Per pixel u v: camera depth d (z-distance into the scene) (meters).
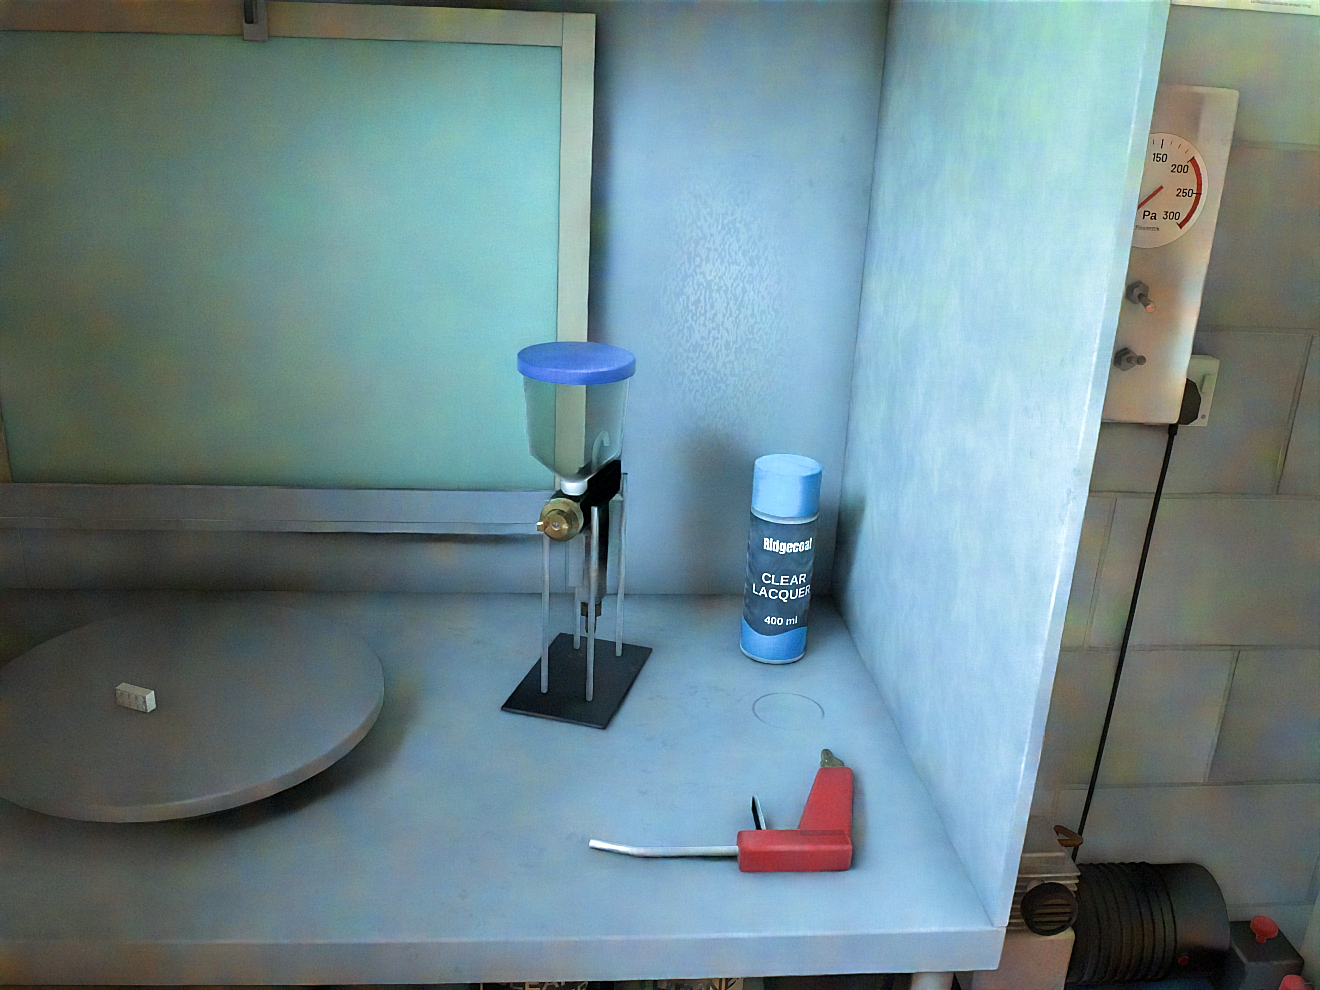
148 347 1.182
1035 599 0.791
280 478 1.241
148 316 1.172
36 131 1.103
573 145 1.143
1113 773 1.730
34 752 0.925
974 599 0.905
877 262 1.186
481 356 1.212
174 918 0.825
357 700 1.023
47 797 0.873
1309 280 1.490
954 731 0.944
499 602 1.313
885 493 1.149
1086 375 0.719
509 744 1.052
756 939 0.841
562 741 1.061
